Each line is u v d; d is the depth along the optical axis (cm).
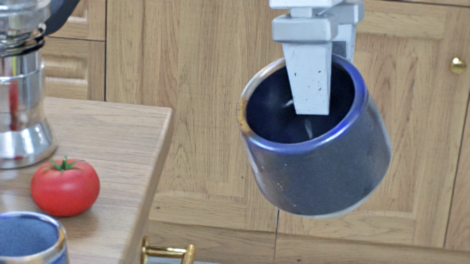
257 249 256.9
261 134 58.8
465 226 241.8
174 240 258.0
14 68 98.2
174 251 114.9
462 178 236.8
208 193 245.2
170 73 232.9
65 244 76.8
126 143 107.1
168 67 232.3
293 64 55.8
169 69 232.5
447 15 221.6
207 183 243.6
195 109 235.9
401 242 245.0
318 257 256.2
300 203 55.5
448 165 235.8
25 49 99.1
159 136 109.0
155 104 236.5
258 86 57.0
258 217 245.7
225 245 257.2
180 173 242.9
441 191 238.6
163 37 229.5
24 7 96.5
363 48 226.6
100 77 234.7
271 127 59.7
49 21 101.5
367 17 223.4
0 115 99.7
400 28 223.7
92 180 91.9
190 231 256.5
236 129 237.3
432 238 243.8
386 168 56.4
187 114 236.6
